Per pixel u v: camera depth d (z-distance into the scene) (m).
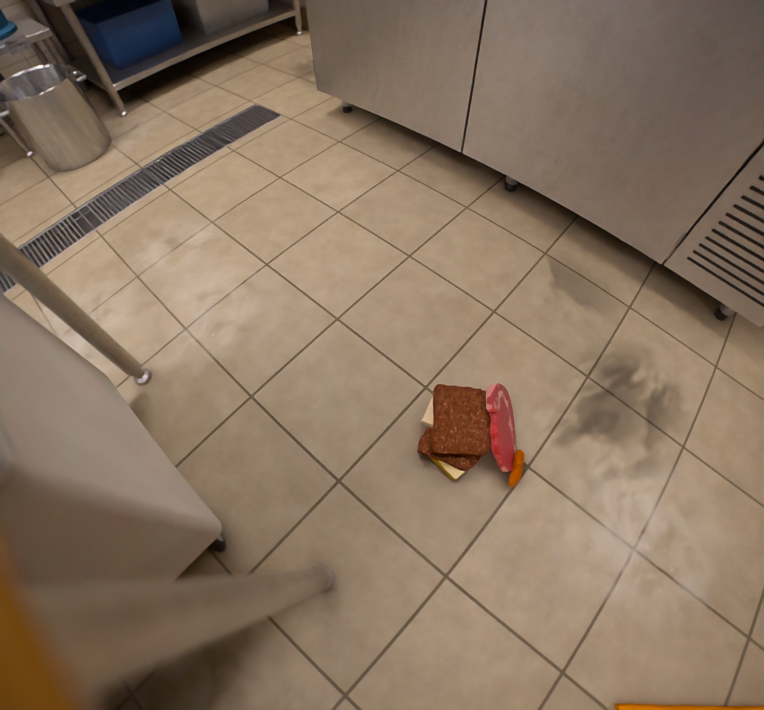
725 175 0.740
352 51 1.196
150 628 0.150
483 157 1.175
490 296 1.074
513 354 0.986
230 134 1.497
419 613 0.708
